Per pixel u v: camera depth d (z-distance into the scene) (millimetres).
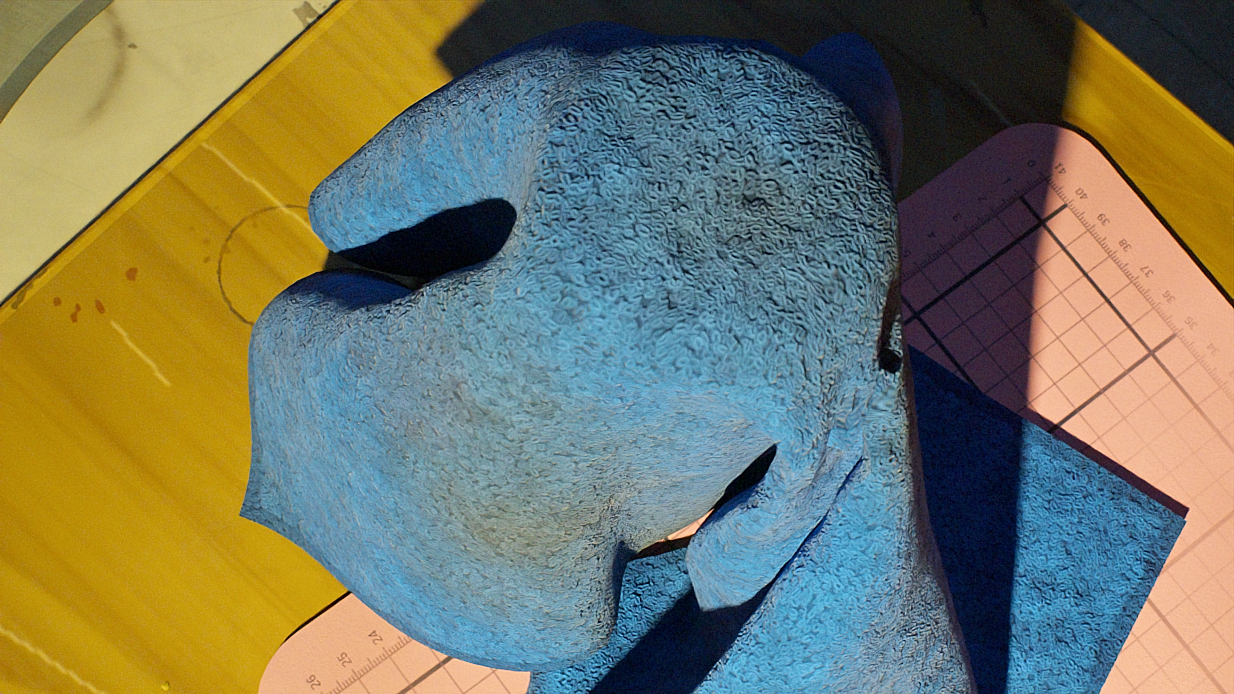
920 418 513
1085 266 538
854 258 334
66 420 499
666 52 344
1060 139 549
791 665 393
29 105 545
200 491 497
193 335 509
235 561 493
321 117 531
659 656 481
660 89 339
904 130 549
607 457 369
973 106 553
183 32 556
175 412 503
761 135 337
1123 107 558
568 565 399
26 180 538
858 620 386
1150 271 540
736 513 378
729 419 362
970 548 506
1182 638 509
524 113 363
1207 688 506
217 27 558
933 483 509
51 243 533
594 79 343
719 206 333
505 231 390
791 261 332
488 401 357
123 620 485
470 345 351
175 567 491
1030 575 506
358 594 466
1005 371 526
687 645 480
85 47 552
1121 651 506
